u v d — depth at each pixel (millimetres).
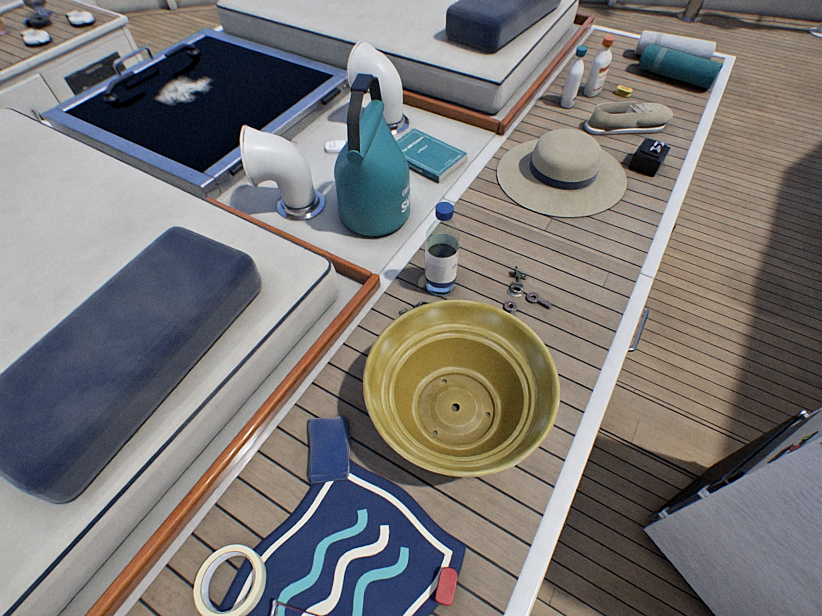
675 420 1472
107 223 992
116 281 765
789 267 1850
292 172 1069
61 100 2173
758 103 2561
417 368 870
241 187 1252
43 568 612
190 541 732
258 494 774
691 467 1384
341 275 1064
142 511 724
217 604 682
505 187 1228
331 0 1676
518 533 736
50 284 892
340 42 1519
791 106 2541
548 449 815
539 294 1021
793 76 2731
